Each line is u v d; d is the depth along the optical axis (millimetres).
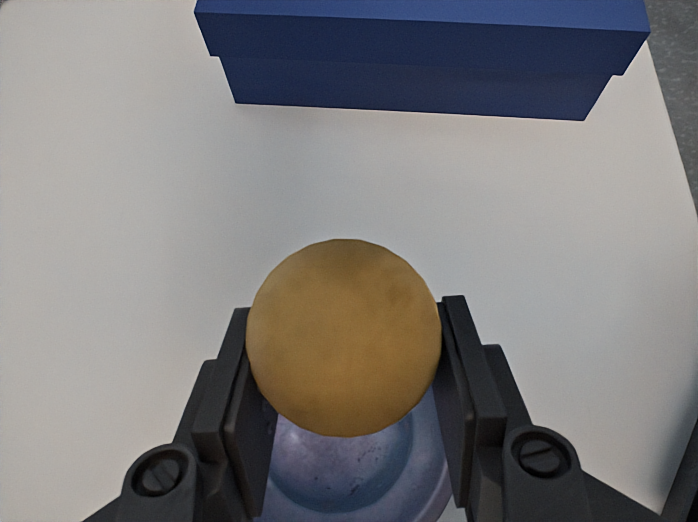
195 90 287
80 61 298
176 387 218
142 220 253
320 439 196
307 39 231
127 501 75
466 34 221
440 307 112
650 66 287
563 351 221
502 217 249
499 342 223
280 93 271
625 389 214
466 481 93
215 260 243
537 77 245
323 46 234
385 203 254
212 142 271
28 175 265
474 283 235
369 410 96
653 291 232
